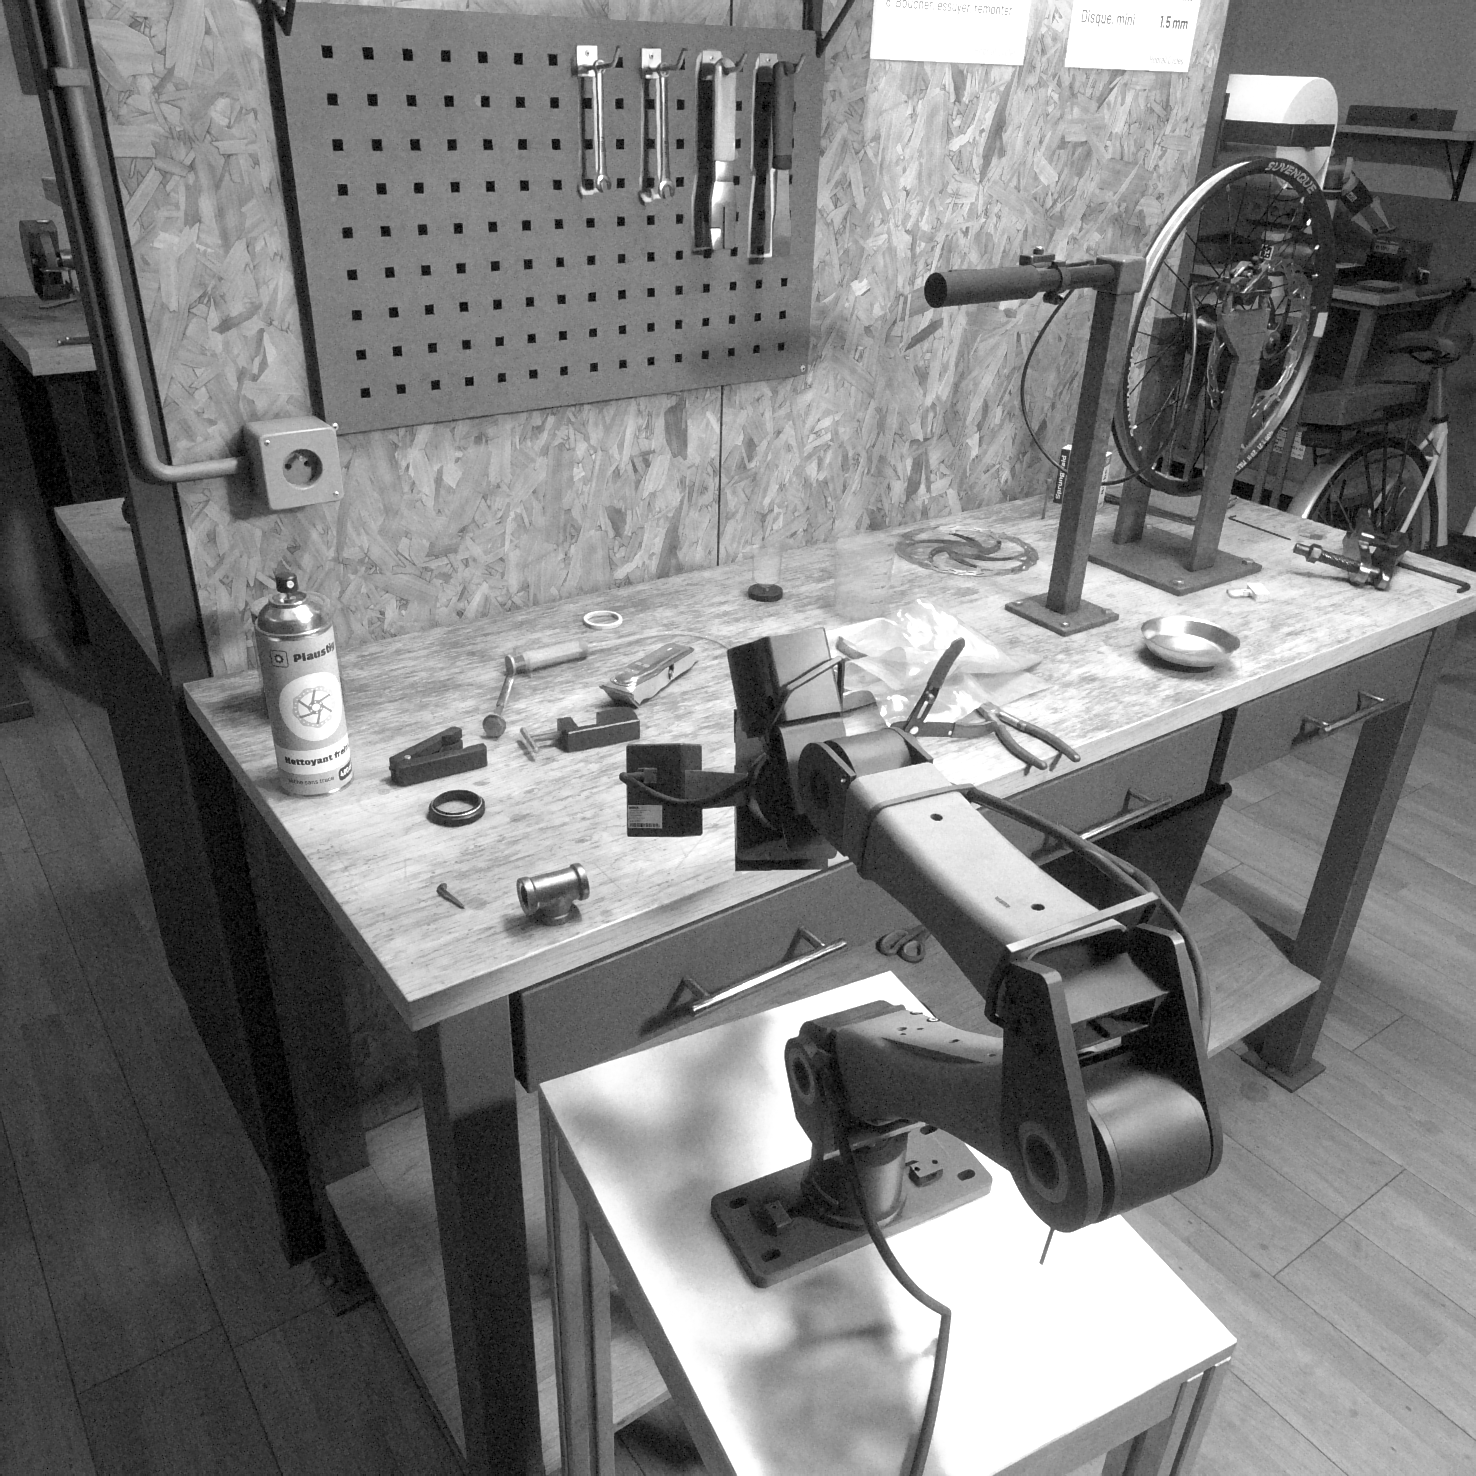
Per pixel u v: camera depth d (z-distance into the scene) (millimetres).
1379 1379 1644
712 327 1483
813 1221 839
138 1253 1745
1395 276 4264
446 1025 954
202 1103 1994
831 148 1497
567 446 1455
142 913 2417
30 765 2885
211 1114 1974
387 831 1072
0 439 3238
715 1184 876
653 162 1353
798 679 779
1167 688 1377
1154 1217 1864
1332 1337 1697
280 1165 1654
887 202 1578
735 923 1103
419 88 1184
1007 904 606
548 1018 1015
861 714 1295
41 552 3405
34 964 2274
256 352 1212
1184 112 1823
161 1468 1485
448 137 1218
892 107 1524
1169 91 1788
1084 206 1783
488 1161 1044
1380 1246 1832
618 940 982
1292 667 1452
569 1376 1074
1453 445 4459
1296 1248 1824
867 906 1208
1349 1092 2109
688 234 1414
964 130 1602
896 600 1573
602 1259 1023
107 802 2759
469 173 1244
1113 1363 766
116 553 1617
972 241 1687
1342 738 3242
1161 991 568
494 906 984
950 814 677
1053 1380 754
